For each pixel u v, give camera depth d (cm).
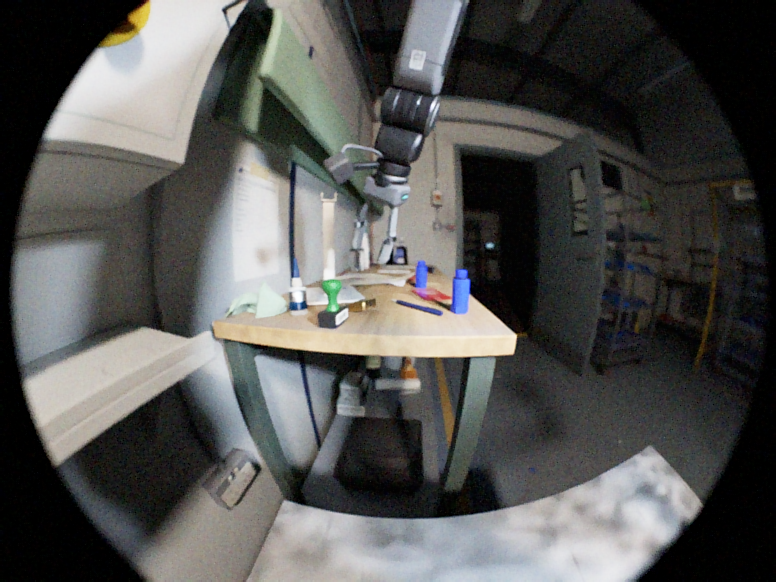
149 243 23.4
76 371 5.5
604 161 183.9
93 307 12.7
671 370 100.2
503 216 636.7
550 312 198.2
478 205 639.7
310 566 10.5
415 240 230.7
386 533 15.9
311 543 13.5
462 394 33.6
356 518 17.9
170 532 10.9
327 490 54.5
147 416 17.4
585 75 183.1
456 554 12.4
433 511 43.4
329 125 66.3
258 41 29.9
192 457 26.3
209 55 10.1
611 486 13.2
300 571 9.5
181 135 12.0
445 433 112.7
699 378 64.7
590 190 127.7
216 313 41.4
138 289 21.7
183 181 28.5
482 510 60.2
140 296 22.1
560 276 181.9
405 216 227.4
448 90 391.3
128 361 10.6
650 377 107.6
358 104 148.4
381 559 12.4
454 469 35.2
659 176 165.0
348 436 74.8
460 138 206.0
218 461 31.1
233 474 32.5
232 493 29.6
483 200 635.2
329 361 114.8
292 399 73.6
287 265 74.0
